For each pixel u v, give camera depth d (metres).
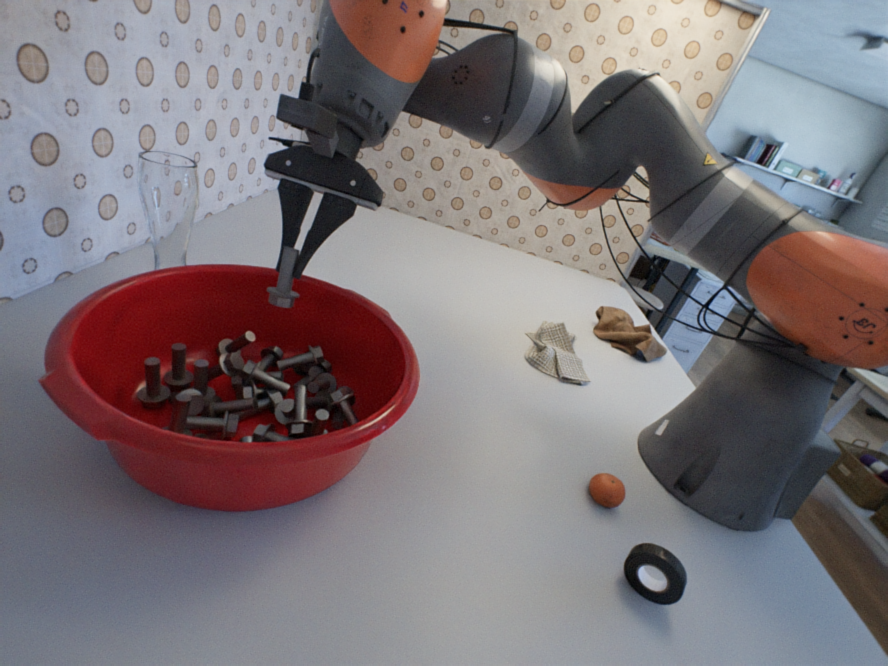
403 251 1.330
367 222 1.461
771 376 0.679
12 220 0.626
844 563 2.161
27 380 0.550
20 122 0.597
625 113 0.653
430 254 1.379
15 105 0.584
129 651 0.359
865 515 2.225
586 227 1.649
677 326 3.179
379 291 1.053
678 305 3.161
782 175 5.175
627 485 0.719
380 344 0.661
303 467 0.453
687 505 0.717
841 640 0.581
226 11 0.953
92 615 0.372
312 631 0.410
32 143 0.622
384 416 0.476
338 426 0.622
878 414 3.958
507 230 1.677
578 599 0.519
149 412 0.561
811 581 0.658
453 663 0.422
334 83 0.466
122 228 0.842
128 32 0.723
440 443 0.673
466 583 0.494
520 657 0.445
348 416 0.618
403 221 1.591
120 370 0.551
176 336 0.631
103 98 0.714
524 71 0.554
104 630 0.366
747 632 0.549
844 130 5.097
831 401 4.011
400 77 0.491
